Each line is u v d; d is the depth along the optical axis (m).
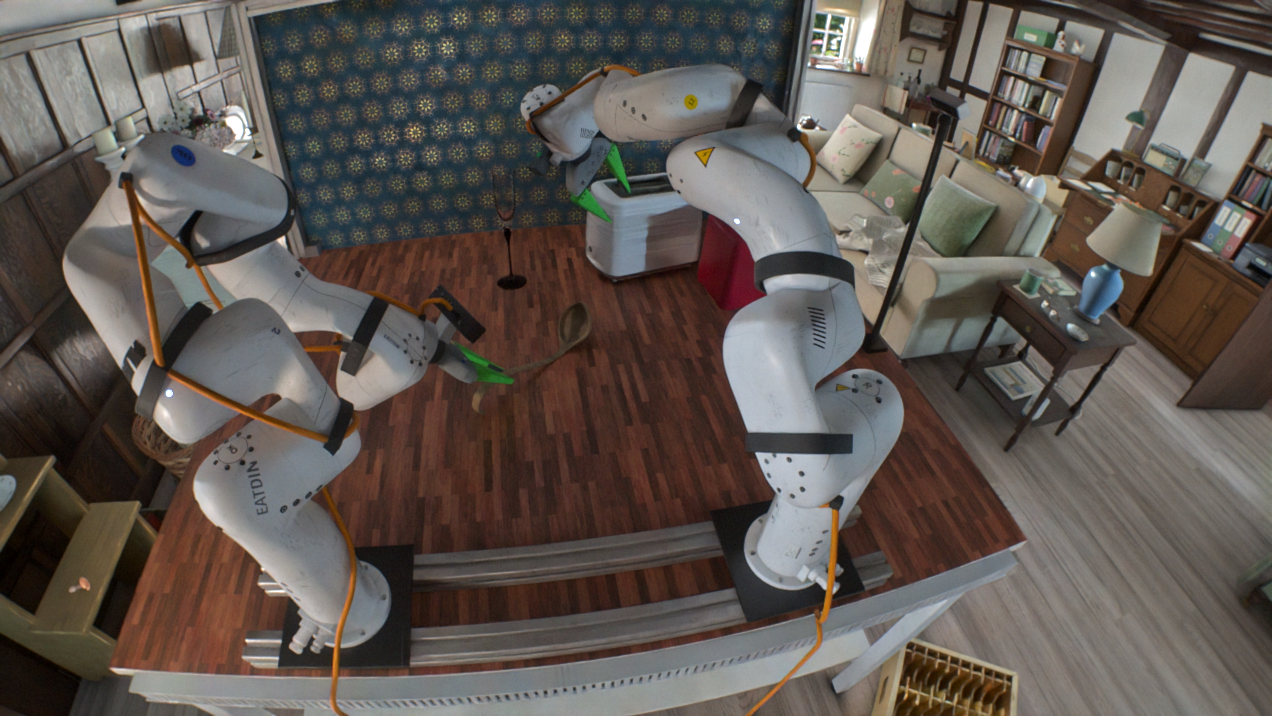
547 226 1.524
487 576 0.666
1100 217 3.010
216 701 0.534
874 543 0.749
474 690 0.576
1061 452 2.013
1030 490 1.853
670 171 0.521
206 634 0.574
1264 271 2.049
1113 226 1.521
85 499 1.298
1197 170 2.421
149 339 0.355
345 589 0.526
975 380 2.403
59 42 1.159
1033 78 3.482
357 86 1.152
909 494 0.820
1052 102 3.413
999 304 1.994
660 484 0.839
